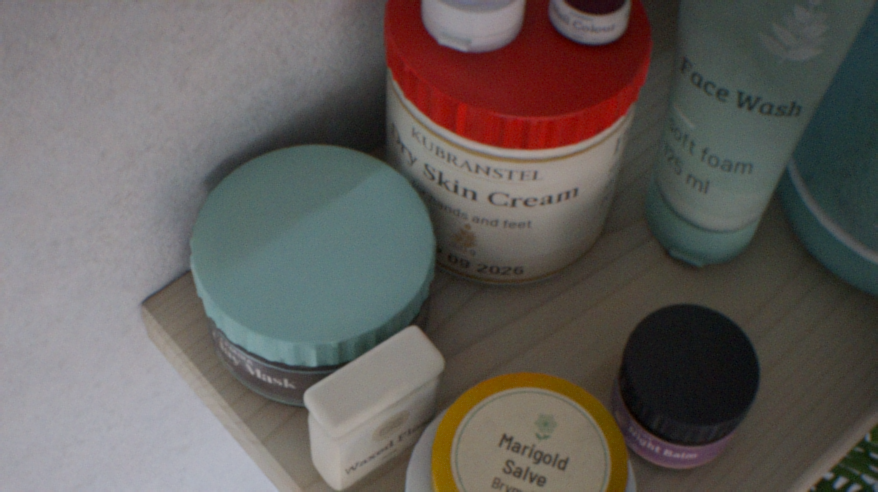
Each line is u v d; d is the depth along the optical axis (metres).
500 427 0.375
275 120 0.425
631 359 0.393
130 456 0.538
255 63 0.394
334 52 0.416
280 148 0.439
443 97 0.368
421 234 0.404
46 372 0.449
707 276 0.446
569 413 0.375
